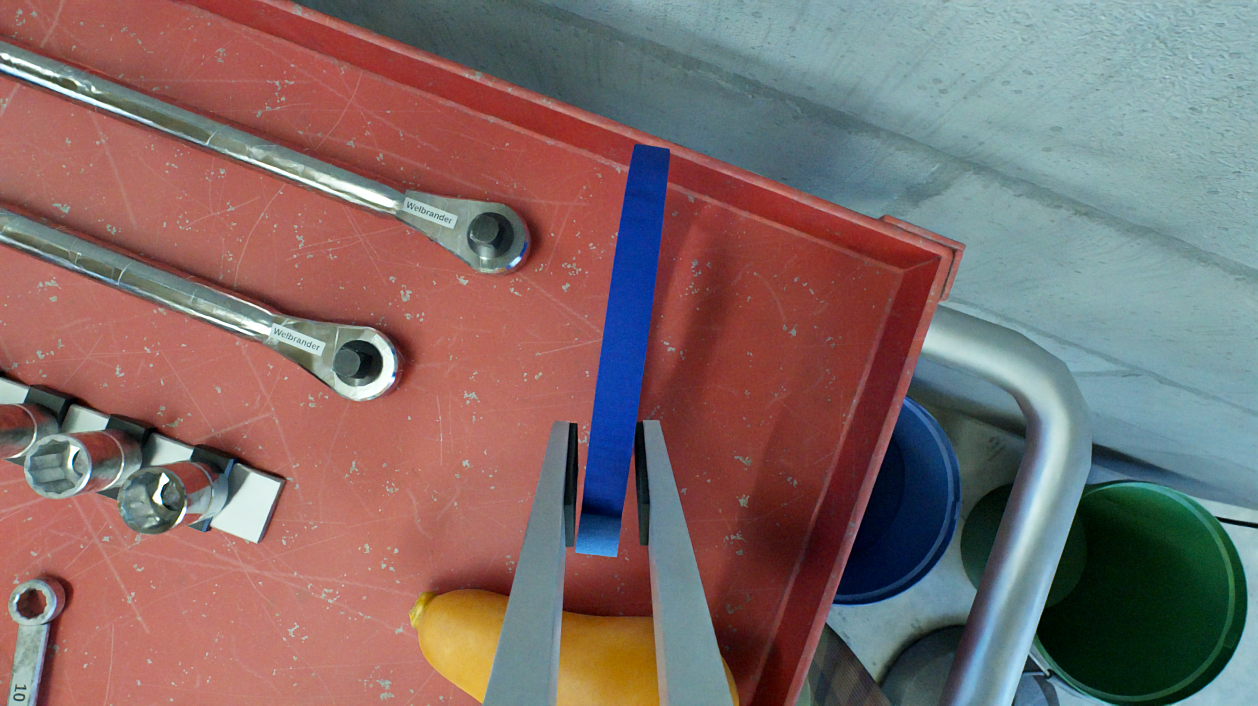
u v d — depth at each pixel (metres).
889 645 1.083
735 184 0.254
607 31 0.299
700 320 0.279
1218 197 0.246
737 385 0.278
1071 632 1.015
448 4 0.318
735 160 0.379
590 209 0.279
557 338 0.277
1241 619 0.857
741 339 0.279
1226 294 0.320
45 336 0.272
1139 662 0.918
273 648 0.269
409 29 0.365
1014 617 0.243
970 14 0.201
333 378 0.259
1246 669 1.096
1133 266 0.327
